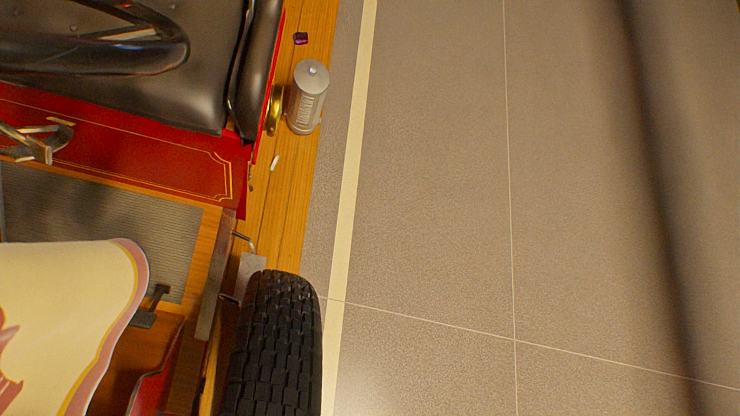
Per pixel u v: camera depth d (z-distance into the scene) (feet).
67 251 1.047
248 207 6.138
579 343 8.382
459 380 7.656
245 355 2.541
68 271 0.991
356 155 8.752
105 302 1.184
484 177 9.223
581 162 9.921
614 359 8.422
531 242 8.923
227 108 2.954
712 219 10.169
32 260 0.901
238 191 4.103
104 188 4.312
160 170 3.978
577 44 11.227
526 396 7.811
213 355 5.401
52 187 4.212
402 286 8.022
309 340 2.722
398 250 8.247
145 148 3.645
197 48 2.971
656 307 9.025
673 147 10.697
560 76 10.708
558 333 8.360
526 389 7.854
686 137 10.911
